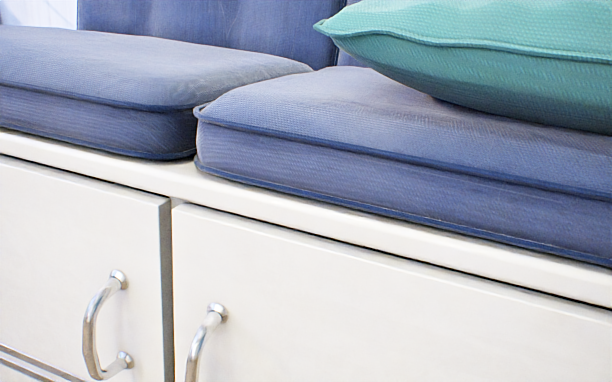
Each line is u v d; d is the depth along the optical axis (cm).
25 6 333.9
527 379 27.6
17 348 47.3
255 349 34.9
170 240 36.3
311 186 29.8
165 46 54.5
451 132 27.5
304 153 29.2
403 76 28.9
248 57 56.0
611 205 23.9
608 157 25.0
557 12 23.5
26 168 37.8
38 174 37.0
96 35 57.8
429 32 25.8
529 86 25.1
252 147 30.4
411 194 27.5
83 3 82.8
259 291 32.8
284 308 32.5
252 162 30.8
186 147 35.7
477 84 26.4
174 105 33.2
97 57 40.2
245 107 31.4
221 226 32.0
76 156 35.9
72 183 36.0
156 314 37.6
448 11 25.6
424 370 30.0
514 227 26.1
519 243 26.0
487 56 25.0
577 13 23.1
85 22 83.6
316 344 32.6
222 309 34.3
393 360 30.7
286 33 70.8
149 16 78.9
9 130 39.3
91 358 35.7
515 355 27.3
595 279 25.0
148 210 34.0
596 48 22.7
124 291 38.1
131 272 37.0
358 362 31.8
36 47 42.2
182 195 33.3
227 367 36.8
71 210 37.0
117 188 35.8
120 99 33.6
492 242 27.5
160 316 37.6
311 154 29.0
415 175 27.1
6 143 38.3
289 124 29.8
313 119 29.7
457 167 25.7
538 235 25.8
